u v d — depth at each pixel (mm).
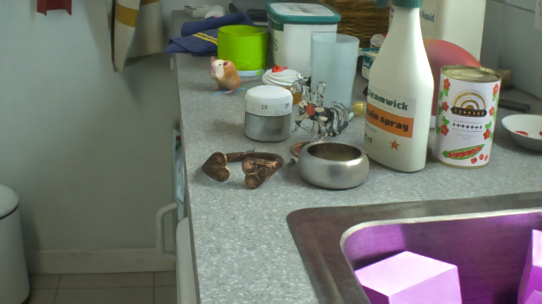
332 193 641
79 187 1979
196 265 497
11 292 1777
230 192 635
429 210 601
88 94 1900
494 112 707
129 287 2005
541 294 494
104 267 2064
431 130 848
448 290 512
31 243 2006
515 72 1103
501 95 1043
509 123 830
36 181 1949
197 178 666
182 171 1487
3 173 1922
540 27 946
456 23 923
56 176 1956
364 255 579
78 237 2028
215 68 967
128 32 1736
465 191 652
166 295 1970
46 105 1886
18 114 1878
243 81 1051
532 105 989
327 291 459
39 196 1965
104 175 1982
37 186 1954
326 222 572
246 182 641
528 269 565
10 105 1866
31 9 1797
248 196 627
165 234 2078
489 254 607
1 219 1707
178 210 1471
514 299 627
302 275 487
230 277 481
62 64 1860
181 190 1473
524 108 946
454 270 515
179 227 1095
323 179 644
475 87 686
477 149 708
